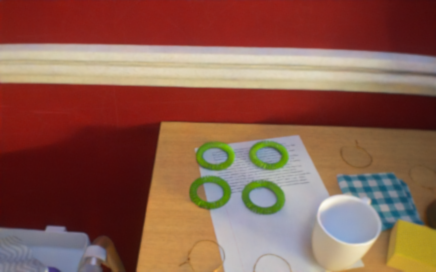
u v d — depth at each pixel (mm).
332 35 684
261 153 777
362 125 824
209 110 824
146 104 824
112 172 988
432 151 771
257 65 725
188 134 818
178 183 731
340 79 723
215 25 688
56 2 676
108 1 669
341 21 664
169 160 770
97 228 1176
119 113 847
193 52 709
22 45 738
